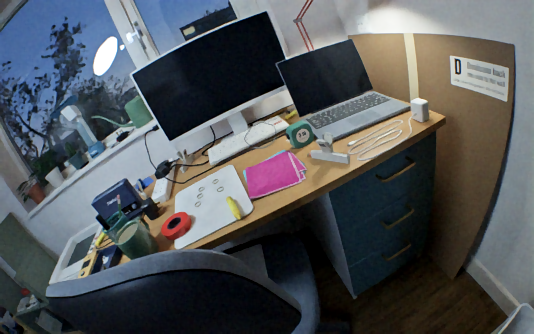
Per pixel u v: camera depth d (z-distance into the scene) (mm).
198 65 722
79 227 1021
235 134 910
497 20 272
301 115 797
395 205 647
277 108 1036
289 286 623
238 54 740
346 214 599
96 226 932
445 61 509
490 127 441
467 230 635
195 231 532
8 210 816
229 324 245
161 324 206
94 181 944
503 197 485
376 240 703
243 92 809
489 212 566
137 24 828
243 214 519
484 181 517
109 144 968
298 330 506
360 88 780
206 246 498
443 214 758
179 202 674
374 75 887
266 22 706
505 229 498
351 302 917
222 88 783
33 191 853
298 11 844
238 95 809
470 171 569
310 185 520
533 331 264
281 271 677
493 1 248
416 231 768
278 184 555
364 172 548
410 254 845
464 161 584
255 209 525
